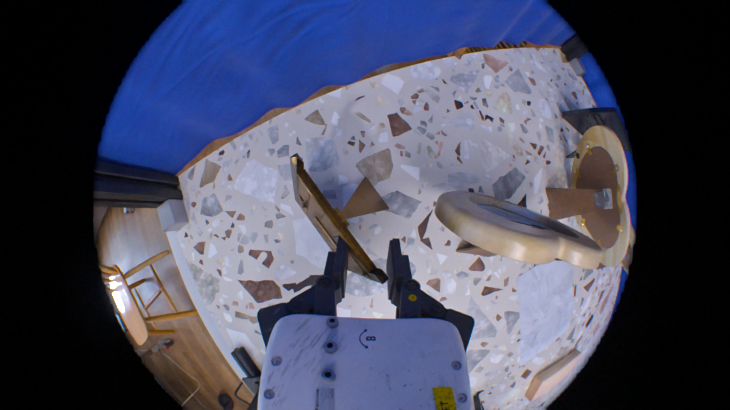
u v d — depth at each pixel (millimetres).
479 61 304
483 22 232
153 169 235
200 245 292
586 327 301
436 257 297
